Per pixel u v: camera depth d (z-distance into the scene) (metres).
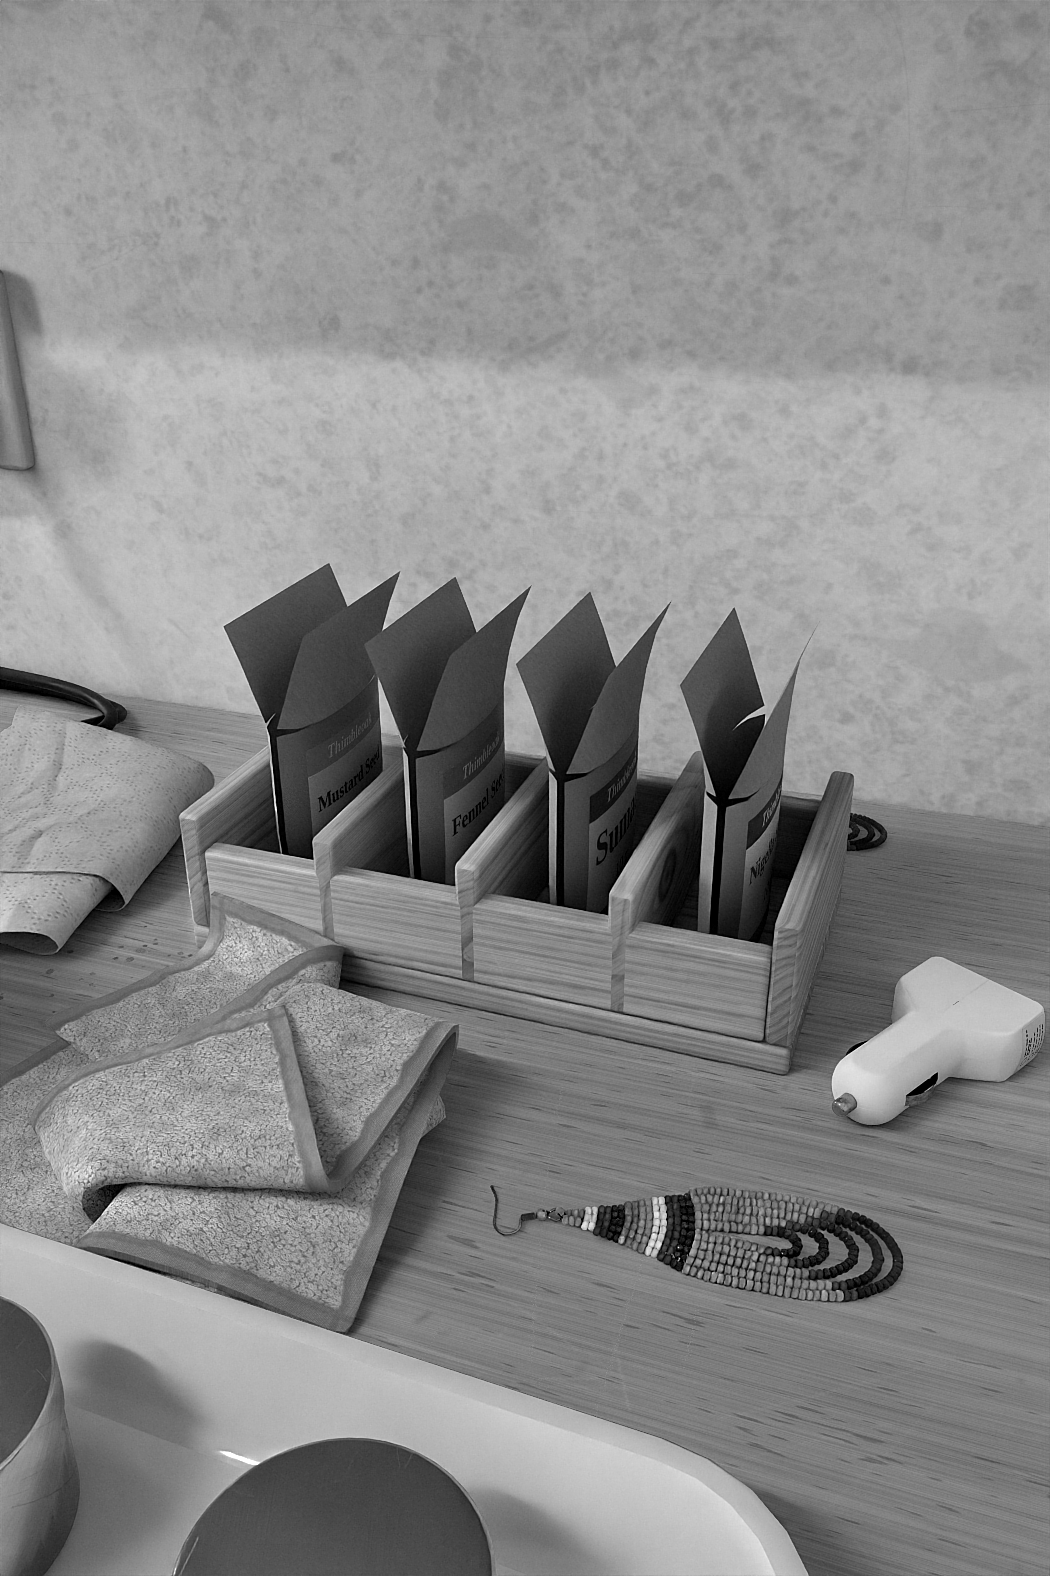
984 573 0.502
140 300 0.570
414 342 0.537
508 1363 0.304
